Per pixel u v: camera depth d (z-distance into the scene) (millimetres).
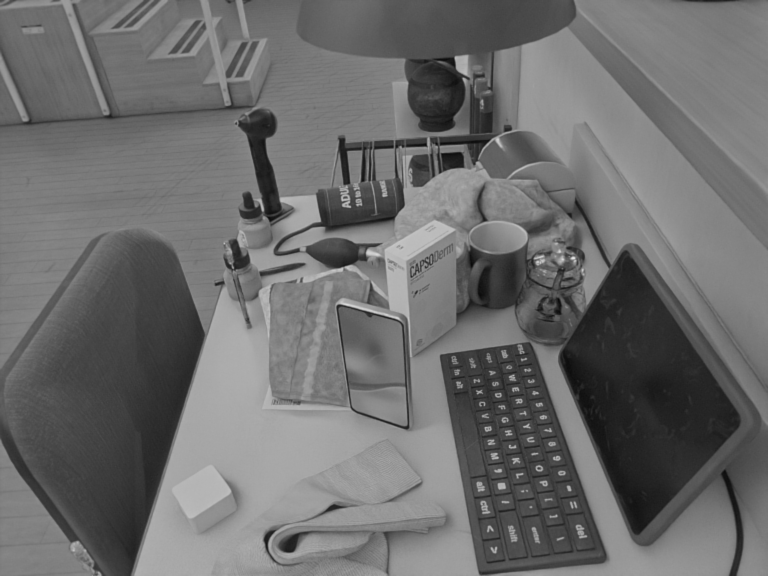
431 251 720
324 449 683
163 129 3361
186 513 599
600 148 987
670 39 367
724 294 647
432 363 776
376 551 577
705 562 556
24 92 3450
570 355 727
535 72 1406
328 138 3122
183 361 918
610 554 568
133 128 3401
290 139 3144
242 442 699
